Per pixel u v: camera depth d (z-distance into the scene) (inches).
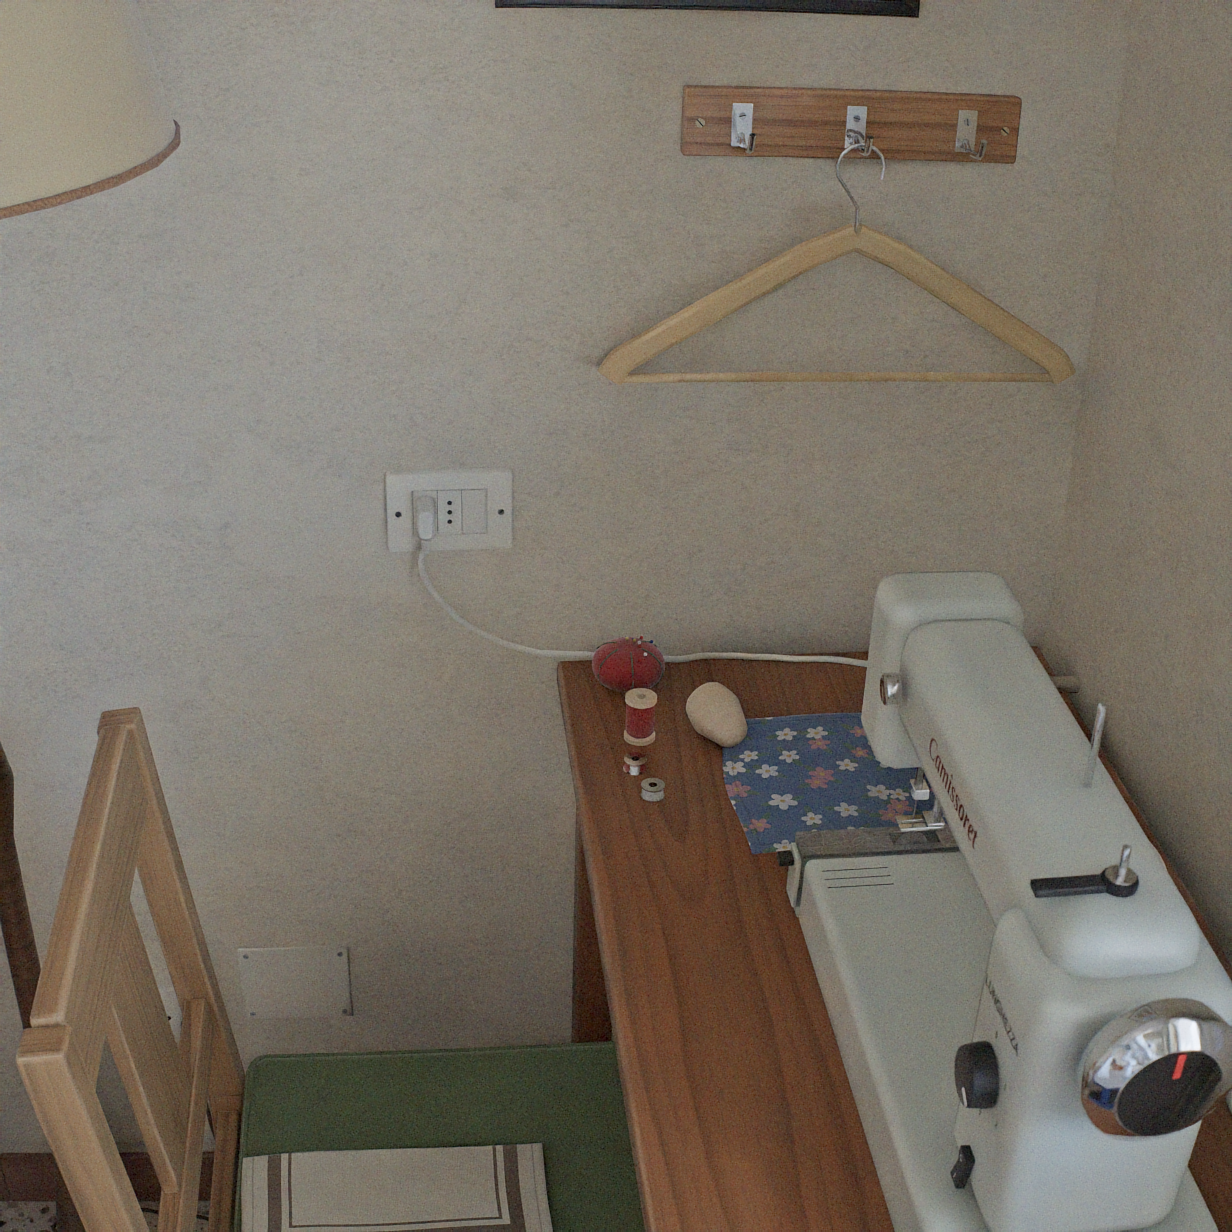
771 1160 42.98
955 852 50.77
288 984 72.75
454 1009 74.59
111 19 43.31
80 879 45.91
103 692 65.11
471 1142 58.02
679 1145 43.38
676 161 57.77
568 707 61.88
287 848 69.52
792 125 56.95
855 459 63.96
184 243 57.15
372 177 56.85
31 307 57.52
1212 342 52.39
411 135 56.31
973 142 57.78
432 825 69.74
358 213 57.40
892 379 60.47
